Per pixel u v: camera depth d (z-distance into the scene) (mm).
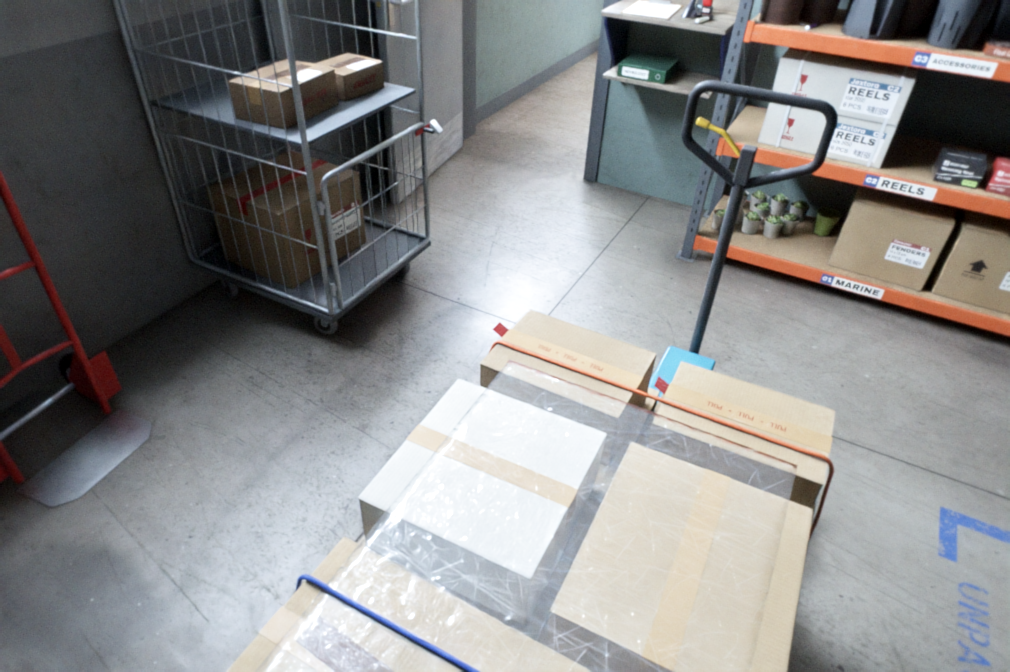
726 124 3453
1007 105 2845
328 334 2767
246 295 2967
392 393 2501
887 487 2219
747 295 3091
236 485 2142
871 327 2924
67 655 1703
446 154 4121
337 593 1025
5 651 1706
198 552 1947
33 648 1714
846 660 1756
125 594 1838
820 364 2713
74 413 2369
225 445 2274
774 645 991
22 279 2279
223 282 2911
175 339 2710
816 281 3071
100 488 2116
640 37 3430
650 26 3378
